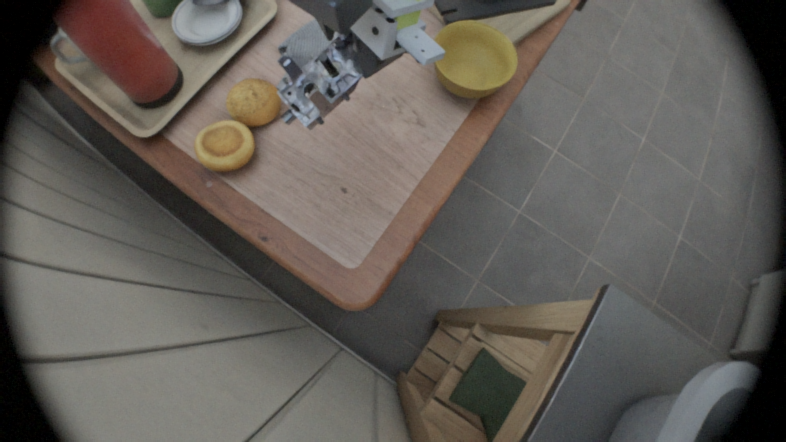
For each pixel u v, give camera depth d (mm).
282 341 624
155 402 218
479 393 580
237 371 367
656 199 1269
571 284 1168
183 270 602
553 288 1162
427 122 493
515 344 624
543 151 1297
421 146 483
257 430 286
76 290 269
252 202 452
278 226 445
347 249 440
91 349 216
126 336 268
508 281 1162
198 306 479
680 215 1256
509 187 1251
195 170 460
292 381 458
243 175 460
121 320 285
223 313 534
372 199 459
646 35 1496
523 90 1365
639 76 1423
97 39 338
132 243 521
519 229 1211
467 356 615
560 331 348
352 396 586
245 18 527
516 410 333
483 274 1164
